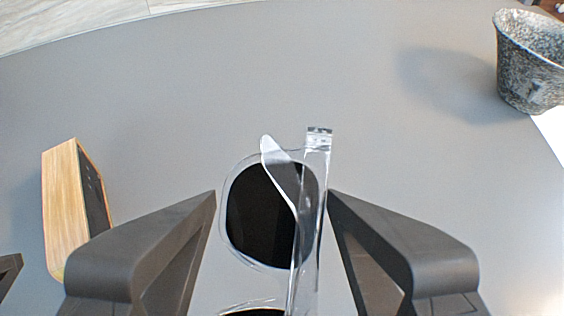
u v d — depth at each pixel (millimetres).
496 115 396
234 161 359
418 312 66
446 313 65
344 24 565
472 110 403
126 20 627
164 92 450
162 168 357
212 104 426
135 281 69
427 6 629
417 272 69
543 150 351
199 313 252
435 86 438
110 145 385
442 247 76
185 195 332
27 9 545
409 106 410
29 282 265
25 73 536
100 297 67
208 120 406
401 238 84
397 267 77
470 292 70
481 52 505
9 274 170
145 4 610
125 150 378
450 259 71
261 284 268
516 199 307
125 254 73
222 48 522
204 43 537
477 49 511
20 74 536
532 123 384
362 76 455
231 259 284
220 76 468
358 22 570
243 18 595
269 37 539
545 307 229
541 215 291
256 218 147
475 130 378
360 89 435
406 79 449
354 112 405
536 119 389
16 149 392
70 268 68
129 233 87
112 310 66
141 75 484
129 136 394
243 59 496
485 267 263
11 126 428
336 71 465
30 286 262
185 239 105
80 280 67
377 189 327
